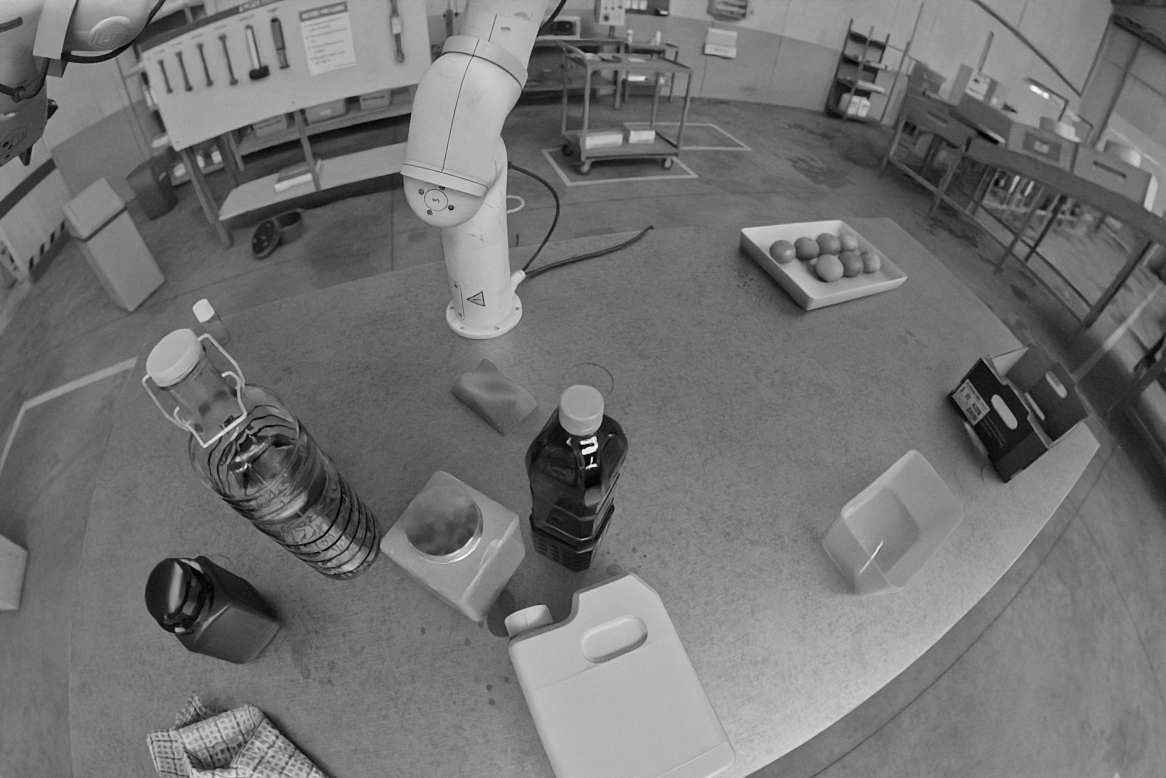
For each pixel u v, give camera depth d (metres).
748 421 0.602
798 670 0.392
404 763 0.319
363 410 0.580
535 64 4.124
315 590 0.421
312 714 0.335
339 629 0.398
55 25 0.098
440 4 3.290
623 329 0.705
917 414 0.627
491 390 0.589
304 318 0.694
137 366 0.605
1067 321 2.574
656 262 0.830
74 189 2.708
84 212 1.461
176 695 0.307
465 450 0.552
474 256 0.573
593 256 0.830
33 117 0.161
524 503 0.511
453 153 0.390
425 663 0.388
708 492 0.531
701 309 0.749
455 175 0.407
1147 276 4.929
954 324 0.802
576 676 0.324
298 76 1.776
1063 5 3.752
